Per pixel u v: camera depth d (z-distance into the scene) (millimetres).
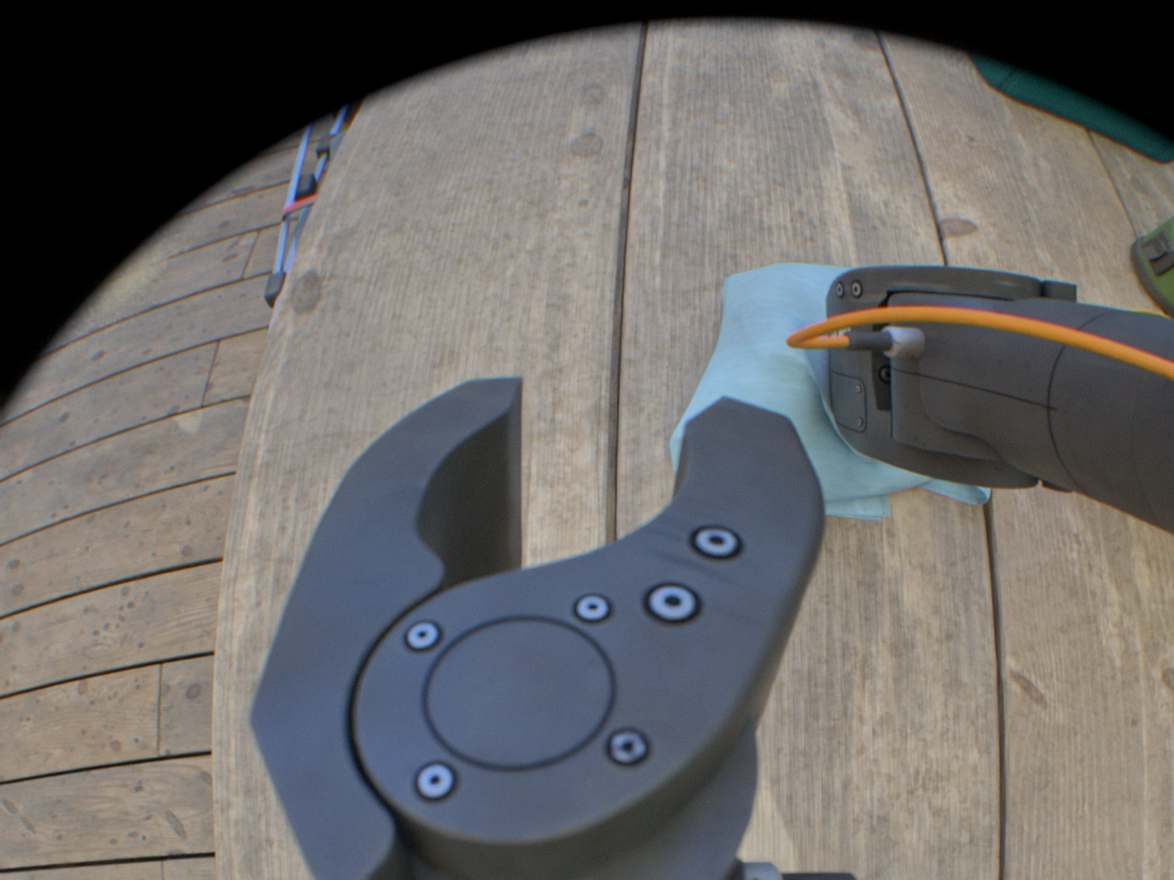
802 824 372
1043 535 382
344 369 297
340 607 96
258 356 885
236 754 314
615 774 92
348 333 294
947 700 380
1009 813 396
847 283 227
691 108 304
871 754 375
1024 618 385
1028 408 174
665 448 338
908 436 231
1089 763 402
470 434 119
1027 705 390
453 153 282
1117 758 406
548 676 96
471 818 86
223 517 922
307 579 97
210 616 941
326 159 747
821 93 316
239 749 314
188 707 951
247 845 320
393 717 90
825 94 317
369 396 303
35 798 894
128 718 927
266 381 288
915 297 193
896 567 367
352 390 301
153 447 865
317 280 282
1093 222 368
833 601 363
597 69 284
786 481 124
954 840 389
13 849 890
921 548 369
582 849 93
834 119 322
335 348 294
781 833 370
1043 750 395
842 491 340
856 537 361
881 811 379
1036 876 403
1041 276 365
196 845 979
